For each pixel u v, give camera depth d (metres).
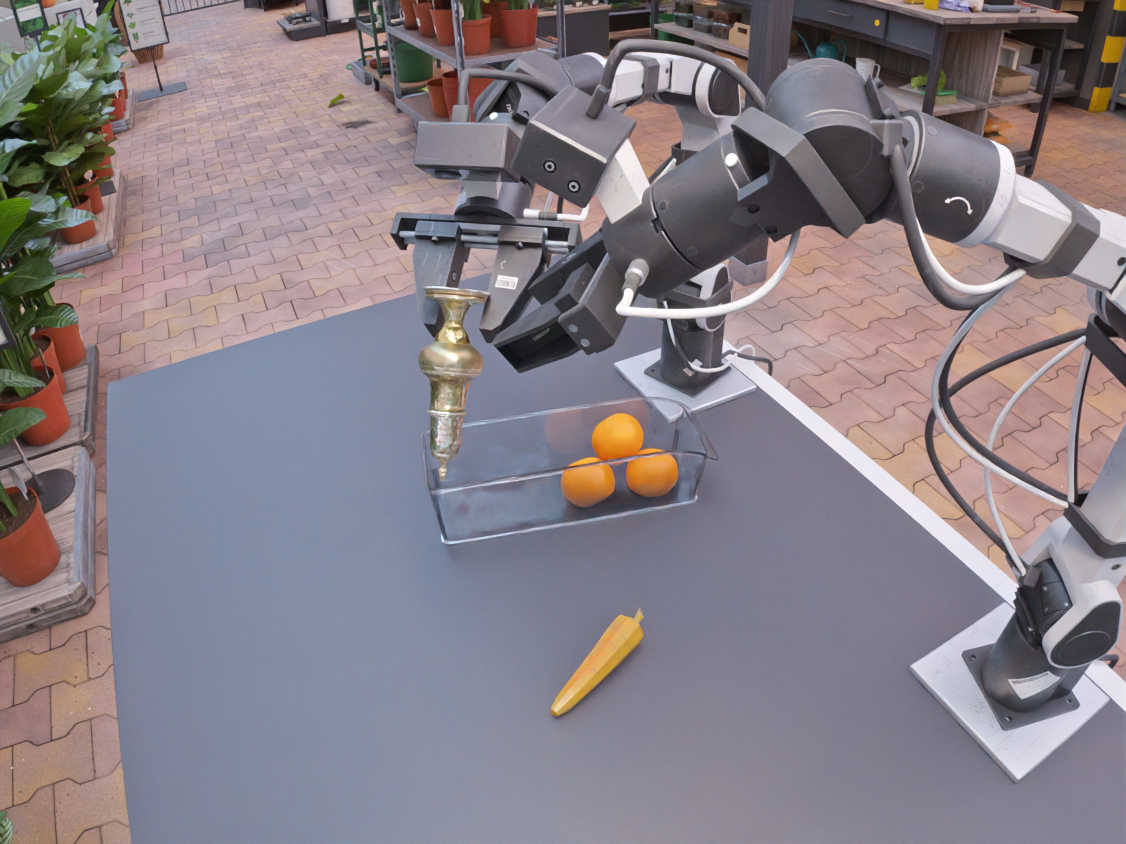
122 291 3.139
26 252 2.258
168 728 0.655
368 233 3.445
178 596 0.782
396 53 4.809
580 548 0.825
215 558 0.825
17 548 1.639
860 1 3.311
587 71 0.642
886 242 3.213
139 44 5.908
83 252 3.337
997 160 0.344
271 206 3.788
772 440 0.953
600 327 0.389
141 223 3.749
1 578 1.740
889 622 0.727
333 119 4.985
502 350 0.467
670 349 1.002
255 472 0.939
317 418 1.022
